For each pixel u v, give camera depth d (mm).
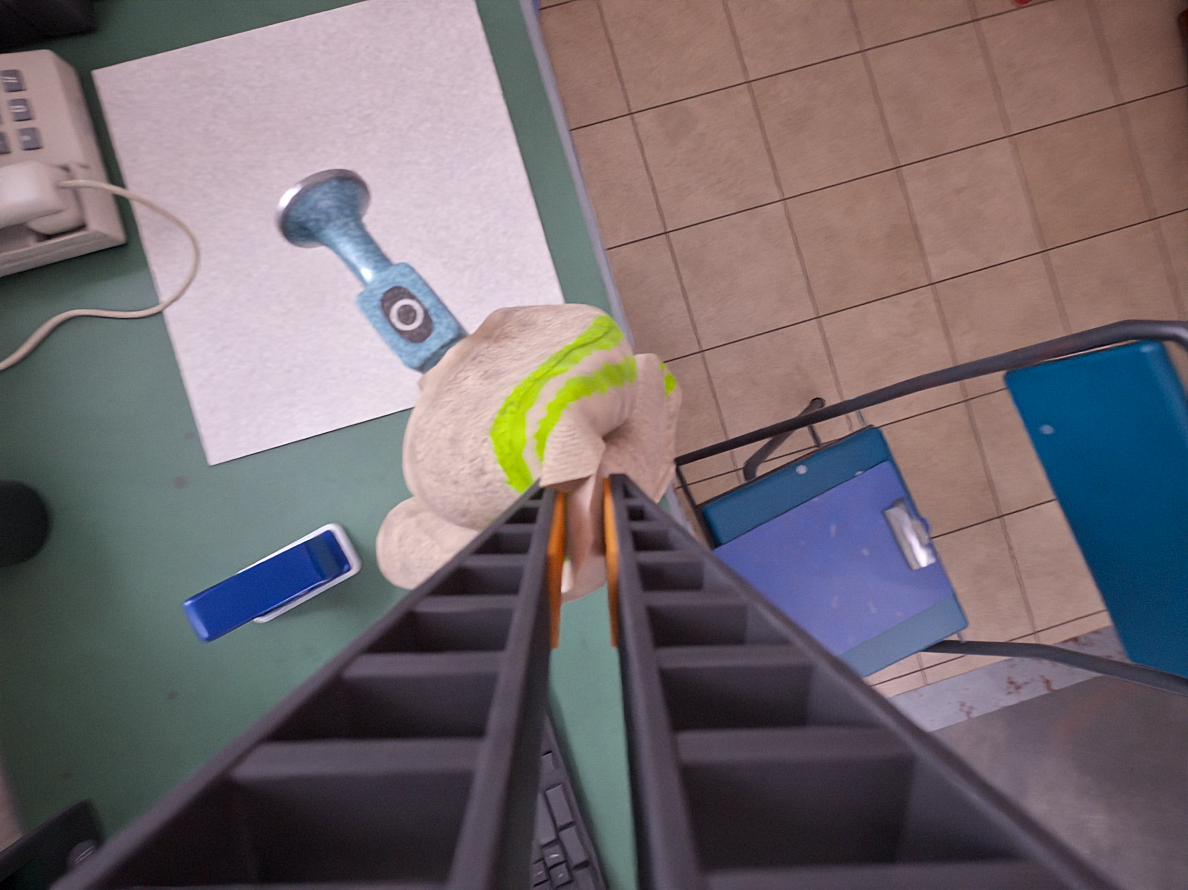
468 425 134
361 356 486
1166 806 1286
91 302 480
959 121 1282
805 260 1263
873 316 1268
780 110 1264
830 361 1263
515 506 93
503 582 73
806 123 1266
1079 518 628
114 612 478
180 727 479
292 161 486
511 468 118
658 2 1254
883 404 1267
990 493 1276
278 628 484
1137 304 1296
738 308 1255
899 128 1275
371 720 52
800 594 783
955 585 1270
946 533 1270
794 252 1262
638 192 1248
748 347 1255
